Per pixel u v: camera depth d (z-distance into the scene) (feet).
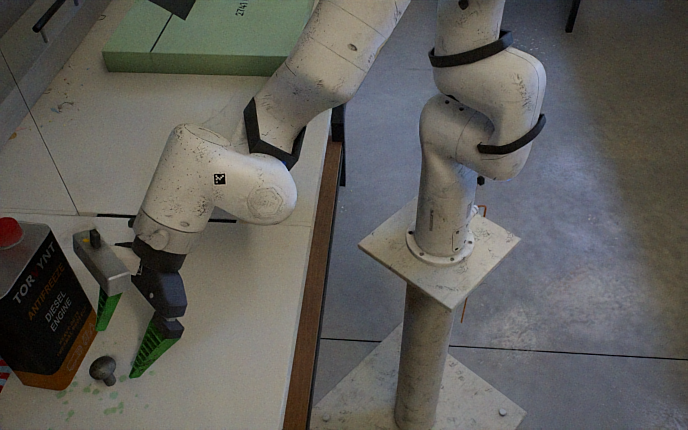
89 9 4.518
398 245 3.653
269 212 2.151
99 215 3.178
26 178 3.384
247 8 4.412
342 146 7.037
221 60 4.002
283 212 2.175
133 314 2.722
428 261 3.522
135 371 2.278
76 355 2.499
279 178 2.142
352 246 6.815
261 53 3.968
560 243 6.794
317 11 2.083
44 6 4.841
